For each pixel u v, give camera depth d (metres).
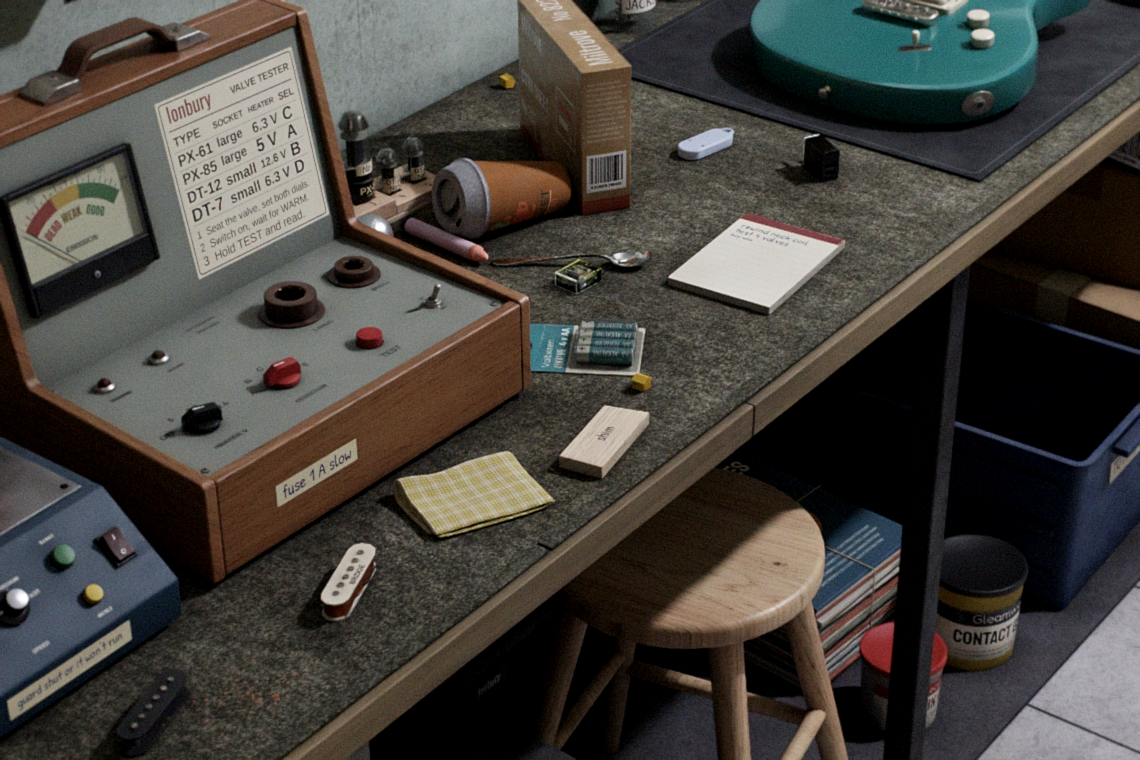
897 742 2.572
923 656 2.505
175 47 1.802
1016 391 3.166
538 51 2.219
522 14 2.249
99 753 1.509
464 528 1.724
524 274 2.075
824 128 2.332
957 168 2.249
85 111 1.730
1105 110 2.372
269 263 1.896
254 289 1.873
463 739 2.180
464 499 1.751
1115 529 3.013
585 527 1.736
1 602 1.525
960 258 2.135
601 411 1.849
